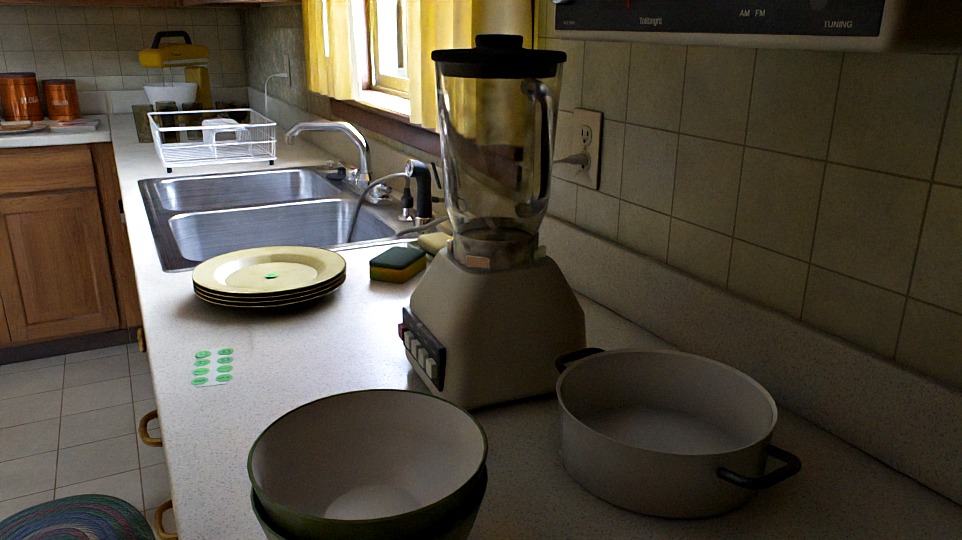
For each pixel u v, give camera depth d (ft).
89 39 10.281
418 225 4.714
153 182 6.139
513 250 2.543
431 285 2.696
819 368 2.456
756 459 2.032
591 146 3.492
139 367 9.433
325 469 1.980
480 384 2.526
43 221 8.918
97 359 9.643
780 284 2.612
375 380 2.796
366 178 5.691
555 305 2.595
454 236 2.638
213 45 11.044
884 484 2.191
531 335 2.563
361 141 5.636
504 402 2.644
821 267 2.446
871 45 1.214
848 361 2.351
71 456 7.496
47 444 7.704
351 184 5.876
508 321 2.523
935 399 2.108
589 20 1.881
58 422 8.126
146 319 3.345
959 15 1.236
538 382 2.623
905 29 1.182
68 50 10.204
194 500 2.086
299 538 1.598
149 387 8.921
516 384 2.587
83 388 8.881
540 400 2.660
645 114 3.136
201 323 3.307
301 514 1.539
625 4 1.744
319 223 5.610
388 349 3.063
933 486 2.151
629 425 2.475
